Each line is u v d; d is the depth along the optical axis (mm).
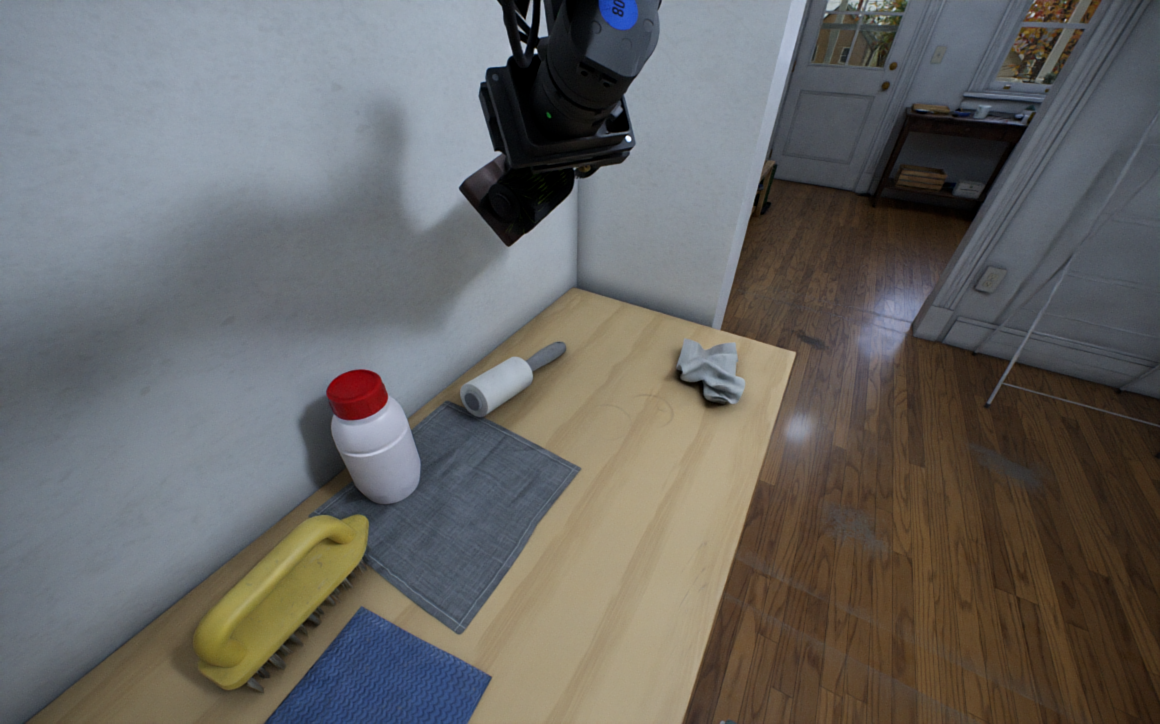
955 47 3784
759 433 632
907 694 1155
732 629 1267
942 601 1347
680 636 420
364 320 518
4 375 288
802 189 4708
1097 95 1739
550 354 722
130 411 352
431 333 624
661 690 386
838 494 1644
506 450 589
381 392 447
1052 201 1960
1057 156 1879
